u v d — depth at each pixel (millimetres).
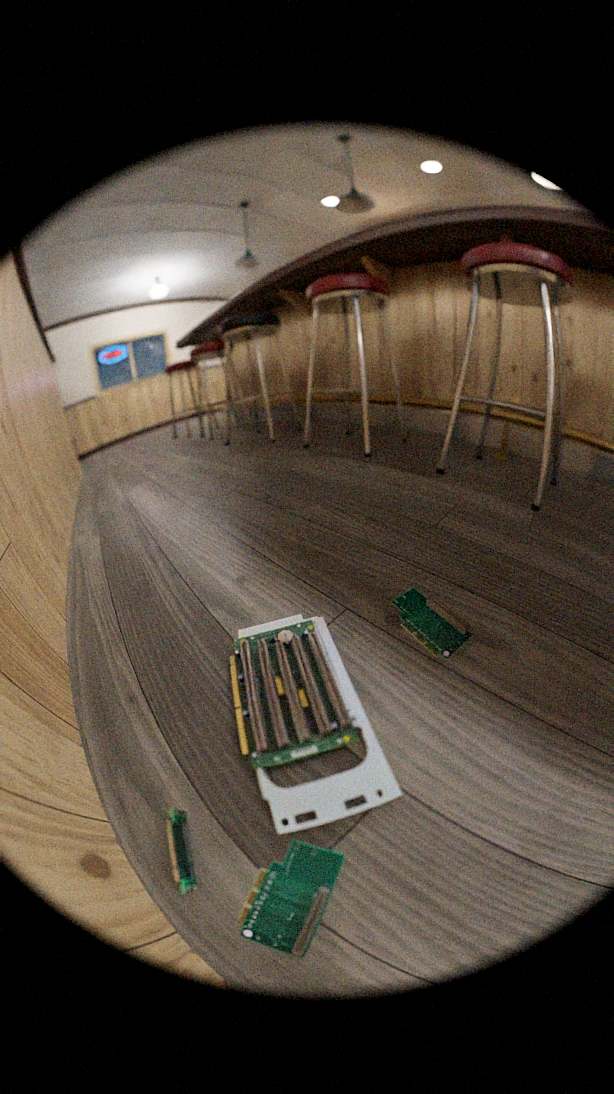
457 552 470
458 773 188
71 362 2657
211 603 412
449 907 79
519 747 192
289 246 2305
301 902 101
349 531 555
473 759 196
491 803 154
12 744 93
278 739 218
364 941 64
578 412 739
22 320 338
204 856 132
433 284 832
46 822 67
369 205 837
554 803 129
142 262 1677
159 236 1267
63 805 100
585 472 840
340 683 282
